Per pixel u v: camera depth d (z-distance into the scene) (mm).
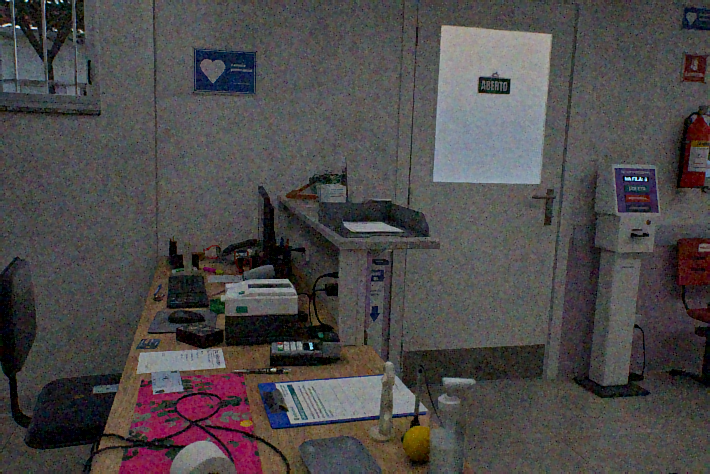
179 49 2786
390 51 3021
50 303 2826
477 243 3302
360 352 1662
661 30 3365
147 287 2901
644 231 3238
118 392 1350
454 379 992
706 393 3406
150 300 2114
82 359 2901
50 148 2722
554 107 3284
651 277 3611
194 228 2929
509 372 3479
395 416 1272
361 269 1687
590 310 3545
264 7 2845
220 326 1849
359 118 3037
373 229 1836
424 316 3295
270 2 2848
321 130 3001
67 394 1999
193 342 1665
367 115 3044
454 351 3372
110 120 2764
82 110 2713
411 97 3071
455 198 3229
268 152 2956
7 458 2478
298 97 2949
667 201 3553
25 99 2742
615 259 3274
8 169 2695
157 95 2794
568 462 2600
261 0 2837
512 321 3431
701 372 3732
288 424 1219
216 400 1324
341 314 1694
